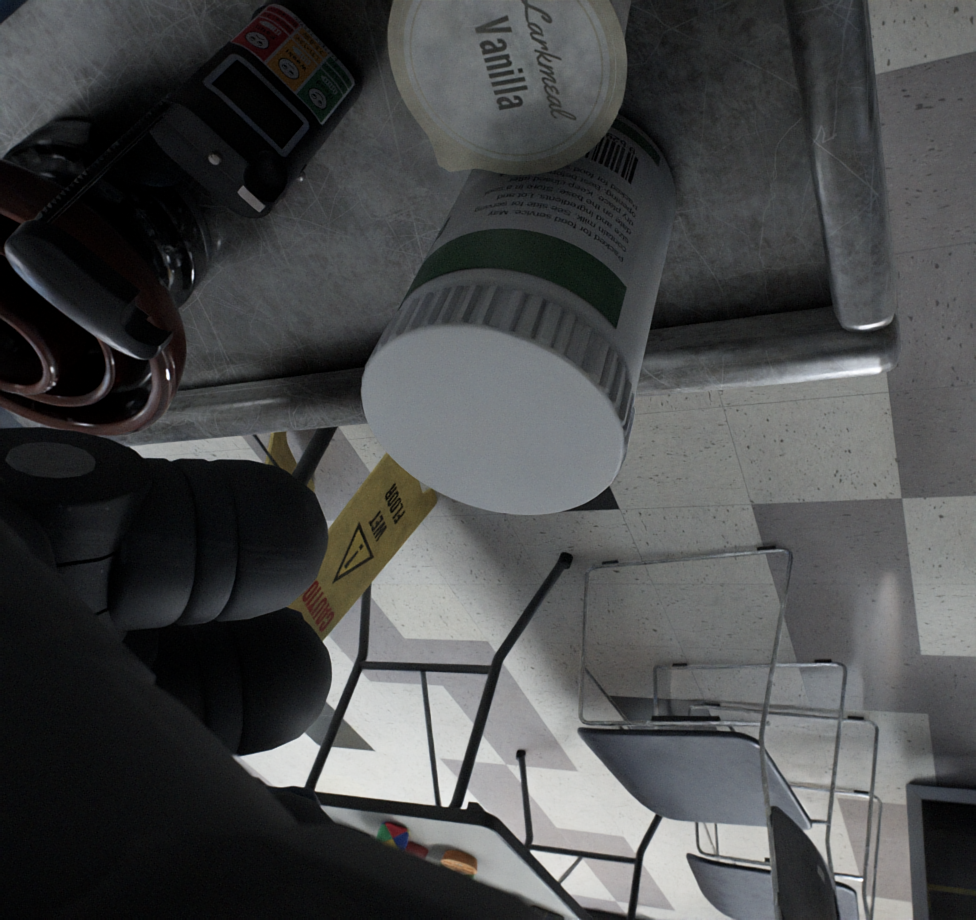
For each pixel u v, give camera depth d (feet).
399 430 0.880
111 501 0.288
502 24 0.763
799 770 9.118
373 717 11.051
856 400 5.320
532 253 0.821
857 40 0.821
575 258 0.833
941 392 5.114
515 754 10.753
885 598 6.656
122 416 1.288
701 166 1.053
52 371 1.146
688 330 1.200
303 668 0.390
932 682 7.317
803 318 1.130
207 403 1.551
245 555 0.325
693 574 7.061
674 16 0.935
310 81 0.997
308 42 1.018
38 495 0.277
